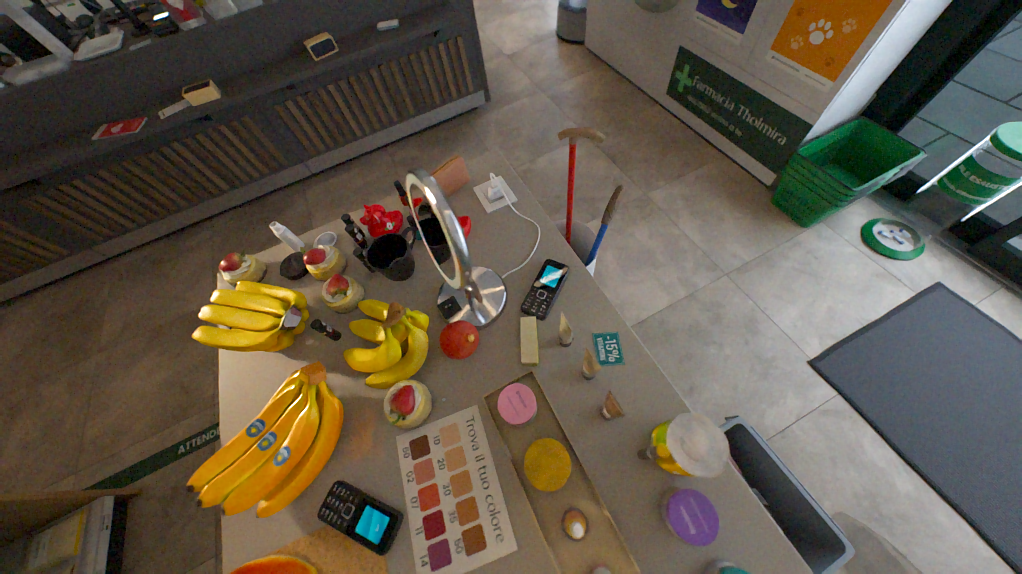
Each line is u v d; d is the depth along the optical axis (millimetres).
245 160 1996
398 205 871
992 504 1119
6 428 1650
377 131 2220
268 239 2086
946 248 1579
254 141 1934
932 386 1305
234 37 1583
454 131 2410
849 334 1438
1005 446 1190
